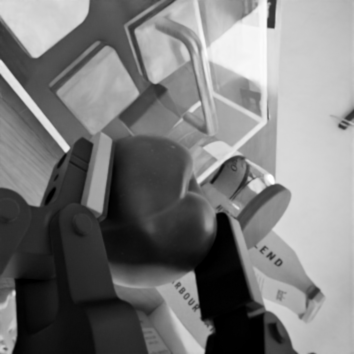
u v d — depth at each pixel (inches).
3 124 12.16
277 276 18.77
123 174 4.38
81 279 2.61
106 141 4.30
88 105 11.52
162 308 32.23
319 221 32.14
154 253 4.08
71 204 3.09
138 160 4.46
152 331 27.81
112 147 4.29
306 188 34.62
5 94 10.82
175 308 22.25
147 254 4.09
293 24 51.50
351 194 32.66
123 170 4.42
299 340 26.98
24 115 11.65
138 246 4.09
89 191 3.43
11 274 2.94
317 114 39.78
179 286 23.05
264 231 17.18
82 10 9.99
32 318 2.90
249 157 26.25
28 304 2.96
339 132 37.28
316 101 41.00
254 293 4.05
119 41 12.34
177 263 4.17
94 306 2.37
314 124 39.06
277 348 3.55
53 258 2.77
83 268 2.69
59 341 2.41
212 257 4.82
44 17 9.43
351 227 30.82
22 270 2.93
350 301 27.39
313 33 48.69
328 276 29.04
